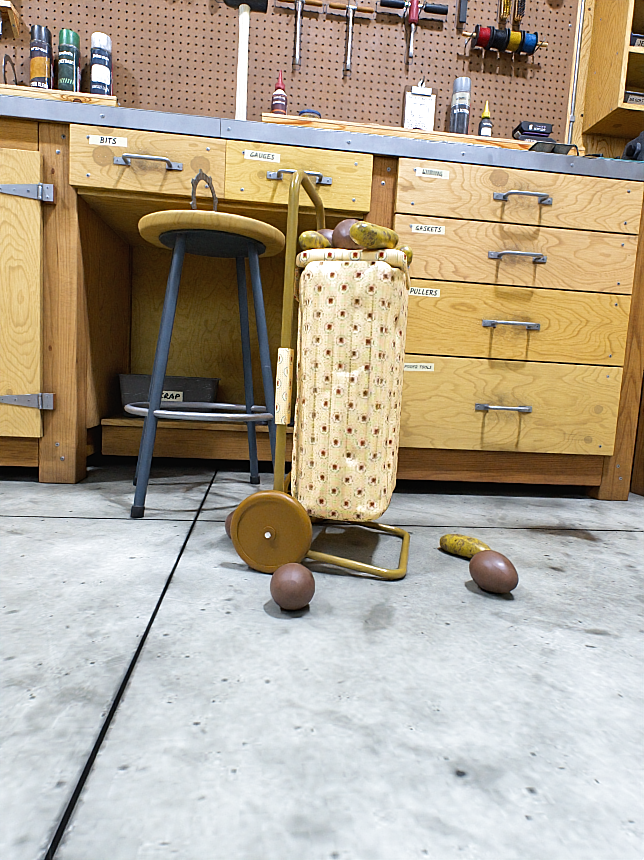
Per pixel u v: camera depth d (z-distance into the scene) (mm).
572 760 439
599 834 367
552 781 414
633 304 1436
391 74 1871
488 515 1249
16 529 956
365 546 968
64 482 1330
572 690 541
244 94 1319
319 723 468
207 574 795
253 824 360
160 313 1844
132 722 456
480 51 1894
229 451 1585
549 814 382
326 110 1862
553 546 1031
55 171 1249
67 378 1303
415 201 1323
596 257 1388
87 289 1361
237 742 438
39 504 1130
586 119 1961
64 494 1227
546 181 1352
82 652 562
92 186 1242
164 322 1094
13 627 606
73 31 1683
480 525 1156
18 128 1230
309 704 494
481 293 1367
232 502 1239
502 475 1451
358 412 786
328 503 813
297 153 1281
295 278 821
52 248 1267
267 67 1826
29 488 1266
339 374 779
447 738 457
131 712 469
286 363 810
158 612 663
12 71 1745
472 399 1396
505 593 784
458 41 1883
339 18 1833
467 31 1882
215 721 463
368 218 1336
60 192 1255
